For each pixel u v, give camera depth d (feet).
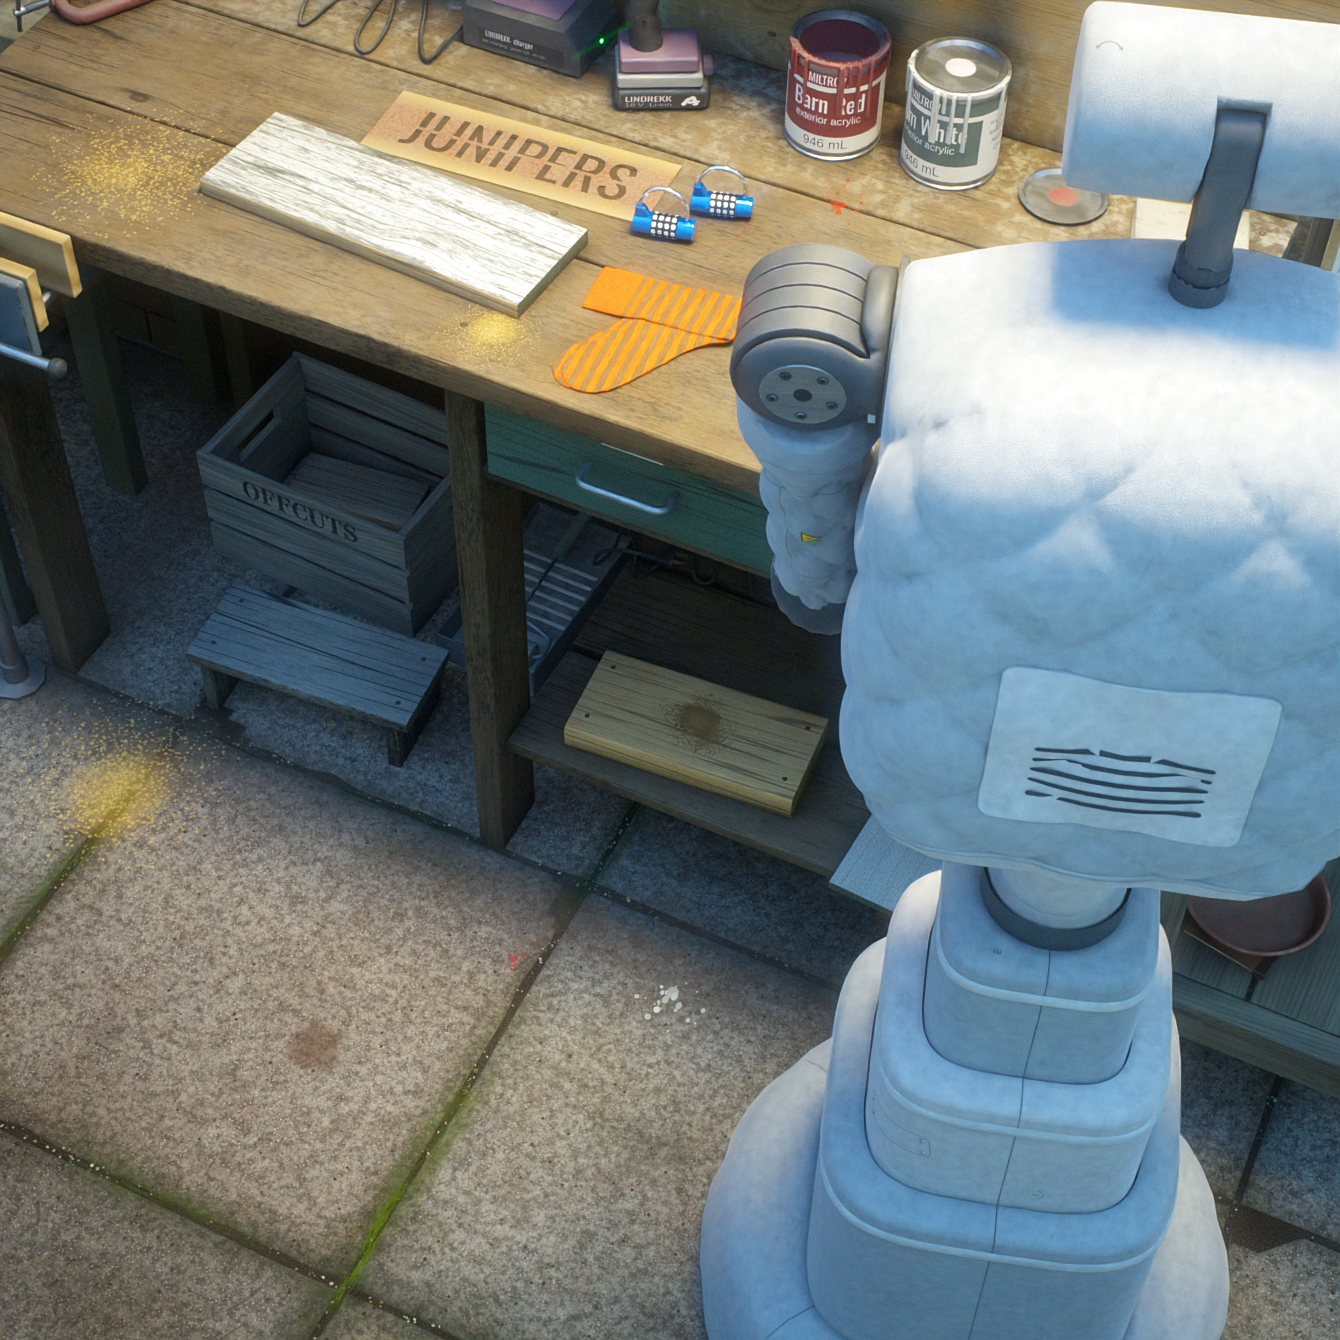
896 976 6.870
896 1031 6.744
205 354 11.162
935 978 6.545
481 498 8.078
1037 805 5.278
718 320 7.559
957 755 5.204
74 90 8.381
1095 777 5.158
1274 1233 8.591
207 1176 8.658
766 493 5.594
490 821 9.555
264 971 9.257
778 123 8.319
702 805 9.014
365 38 8.622
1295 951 8.534
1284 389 4.692
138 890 9.506
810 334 4.993
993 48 7.944
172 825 9.727
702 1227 8.213
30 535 9.593
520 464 7.855
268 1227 8.525
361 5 8.761
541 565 10.644
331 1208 8.580
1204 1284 7.822
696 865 9.634
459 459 7.972
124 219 7.900
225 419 11.351
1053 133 8.184
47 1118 8.808
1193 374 4.716
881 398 5.069
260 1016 9.119
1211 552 4.656
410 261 7.680
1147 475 4.630
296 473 10.890
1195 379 4.707
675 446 7.240
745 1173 8.059
